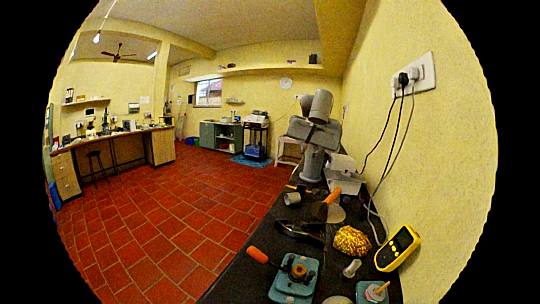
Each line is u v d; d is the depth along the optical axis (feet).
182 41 8.002
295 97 10.147
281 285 0.638
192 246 3.175
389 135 1.552
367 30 2.192
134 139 6.896
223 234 3.896
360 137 3.125
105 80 3.996
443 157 0.530
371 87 2.415
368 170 2.216
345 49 4.595
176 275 2.143
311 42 8.665
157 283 1.709
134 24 3.948
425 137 0.776
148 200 4.543
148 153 7.469
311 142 1.656
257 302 0.554
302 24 6.821
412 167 0.937
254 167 9.683
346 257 0.890
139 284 1.417
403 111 1.185
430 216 0.536
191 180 6.907
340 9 2.327
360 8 2.007
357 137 3.432
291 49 9.345
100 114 4.295
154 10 3.777
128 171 6.310
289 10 5.531
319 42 8.455
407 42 0.837
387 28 1.216
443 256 0.241
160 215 3.988
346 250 0.908
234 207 5.341
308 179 2.330
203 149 12.652
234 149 11.430
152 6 3.361
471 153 0.250
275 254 0.962
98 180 4.369
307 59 9.143
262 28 7.792
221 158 10.770
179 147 12.535
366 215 1.425
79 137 3.105
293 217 1.441
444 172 0.500
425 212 0.607
